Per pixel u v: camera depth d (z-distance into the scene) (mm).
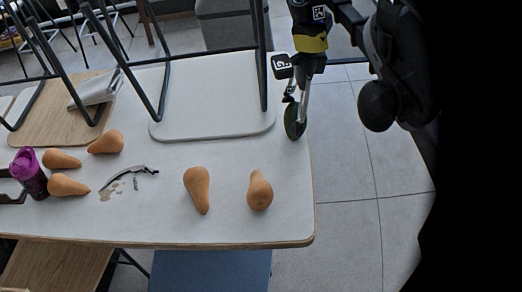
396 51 190
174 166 960
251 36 1543
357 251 992
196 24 2689
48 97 1487
